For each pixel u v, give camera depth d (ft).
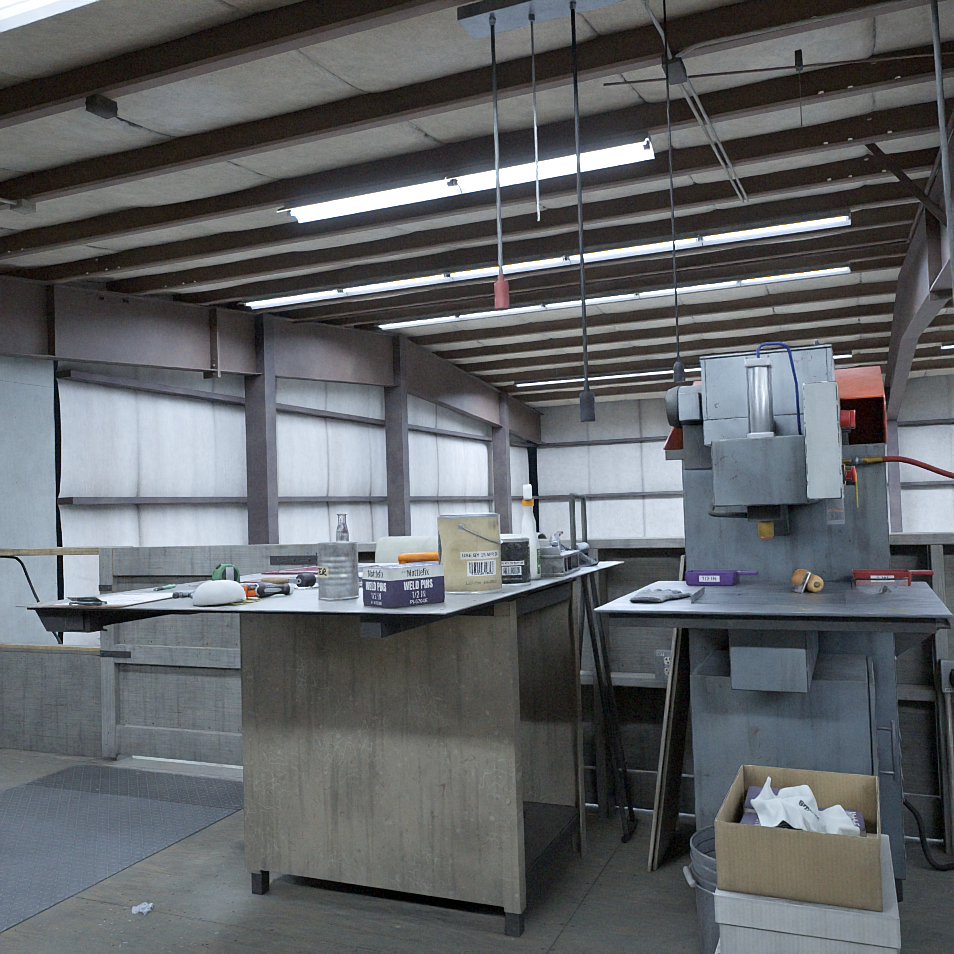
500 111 15.658
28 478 26.009
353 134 16.193
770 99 15.498
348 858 8.862
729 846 5.385
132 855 10.492
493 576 7.108
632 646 11.555
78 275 25.599
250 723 9.347
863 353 51.579
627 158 16.754
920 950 7.753
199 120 15.148
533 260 26.791
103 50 12.347
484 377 57.269
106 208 20.540
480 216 23.160
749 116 16.887
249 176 18.462
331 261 26.063
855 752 7.349
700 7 12.481
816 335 46.602
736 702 7.721
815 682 7.478
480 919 8.593
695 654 9.344
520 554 7.634
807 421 6.706
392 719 8.701
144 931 8.584
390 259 28.205
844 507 8.813
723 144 18.911
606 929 8.309
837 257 32.843
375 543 12.603
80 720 15.035
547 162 16.963
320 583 6.983
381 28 12.121
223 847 10.681
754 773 6.516
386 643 8.743
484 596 6.838
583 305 10.406
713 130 16.088
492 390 58.559
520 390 59.703
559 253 26.717
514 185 20.731
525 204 22.438
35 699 15.442
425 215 21.336
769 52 13.791
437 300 35.316
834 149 18.027
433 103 14.464
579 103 15.610
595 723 11.324
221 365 33.343
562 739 10.240
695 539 9.366
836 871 5.142
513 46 12.927
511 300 37.784
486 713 8.321
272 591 7.343
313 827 9.025
